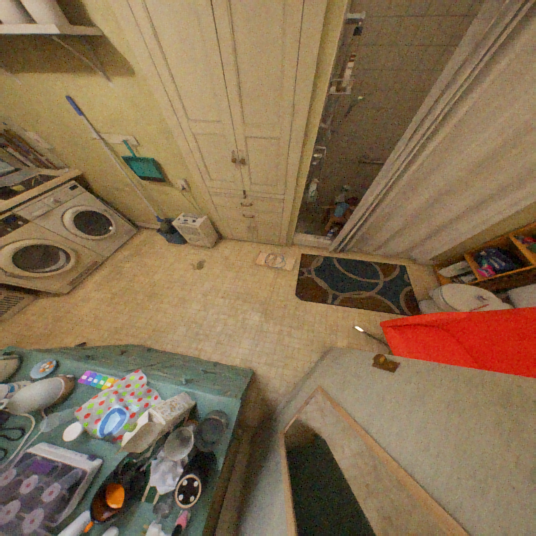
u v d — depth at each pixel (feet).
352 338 4.711
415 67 3.628
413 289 5.677
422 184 3.738
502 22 1.792
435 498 0.945
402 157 3.110
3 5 1.964
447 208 4.142
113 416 1.714
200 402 1.934
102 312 5.136
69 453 1.645
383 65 3.679
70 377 2.006
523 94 2.308
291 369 4.250
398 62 3.607
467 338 3.072
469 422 1.110
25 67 2.910
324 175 6.289
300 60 2.259
